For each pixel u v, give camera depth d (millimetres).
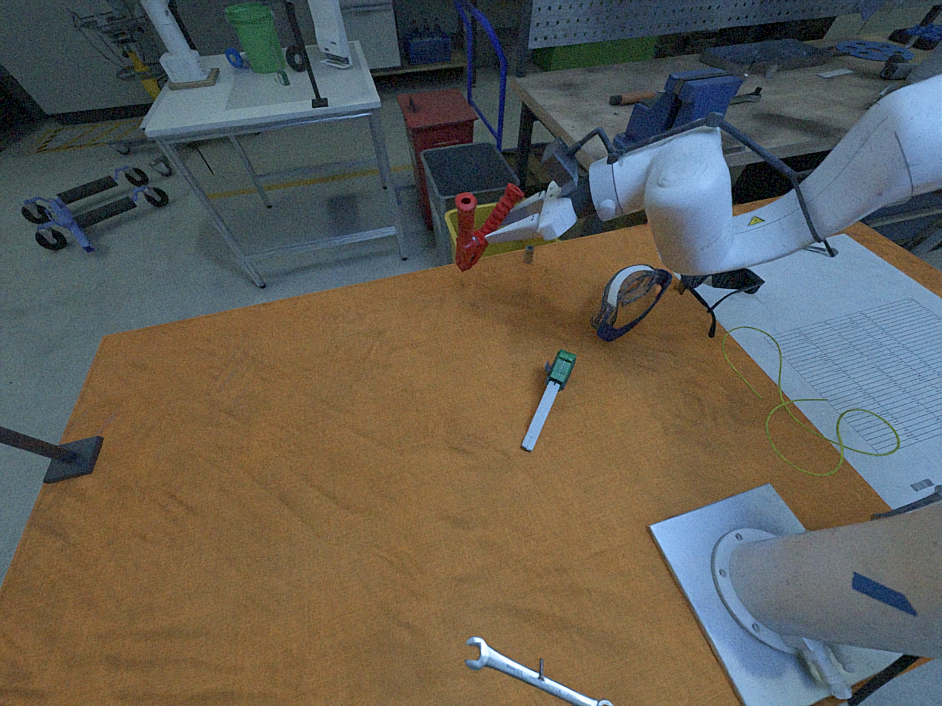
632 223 1818
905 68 1177
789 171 354
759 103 1113
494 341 659
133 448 549
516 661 393
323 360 640
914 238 1681
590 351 642
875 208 290
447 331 675
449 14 3423
